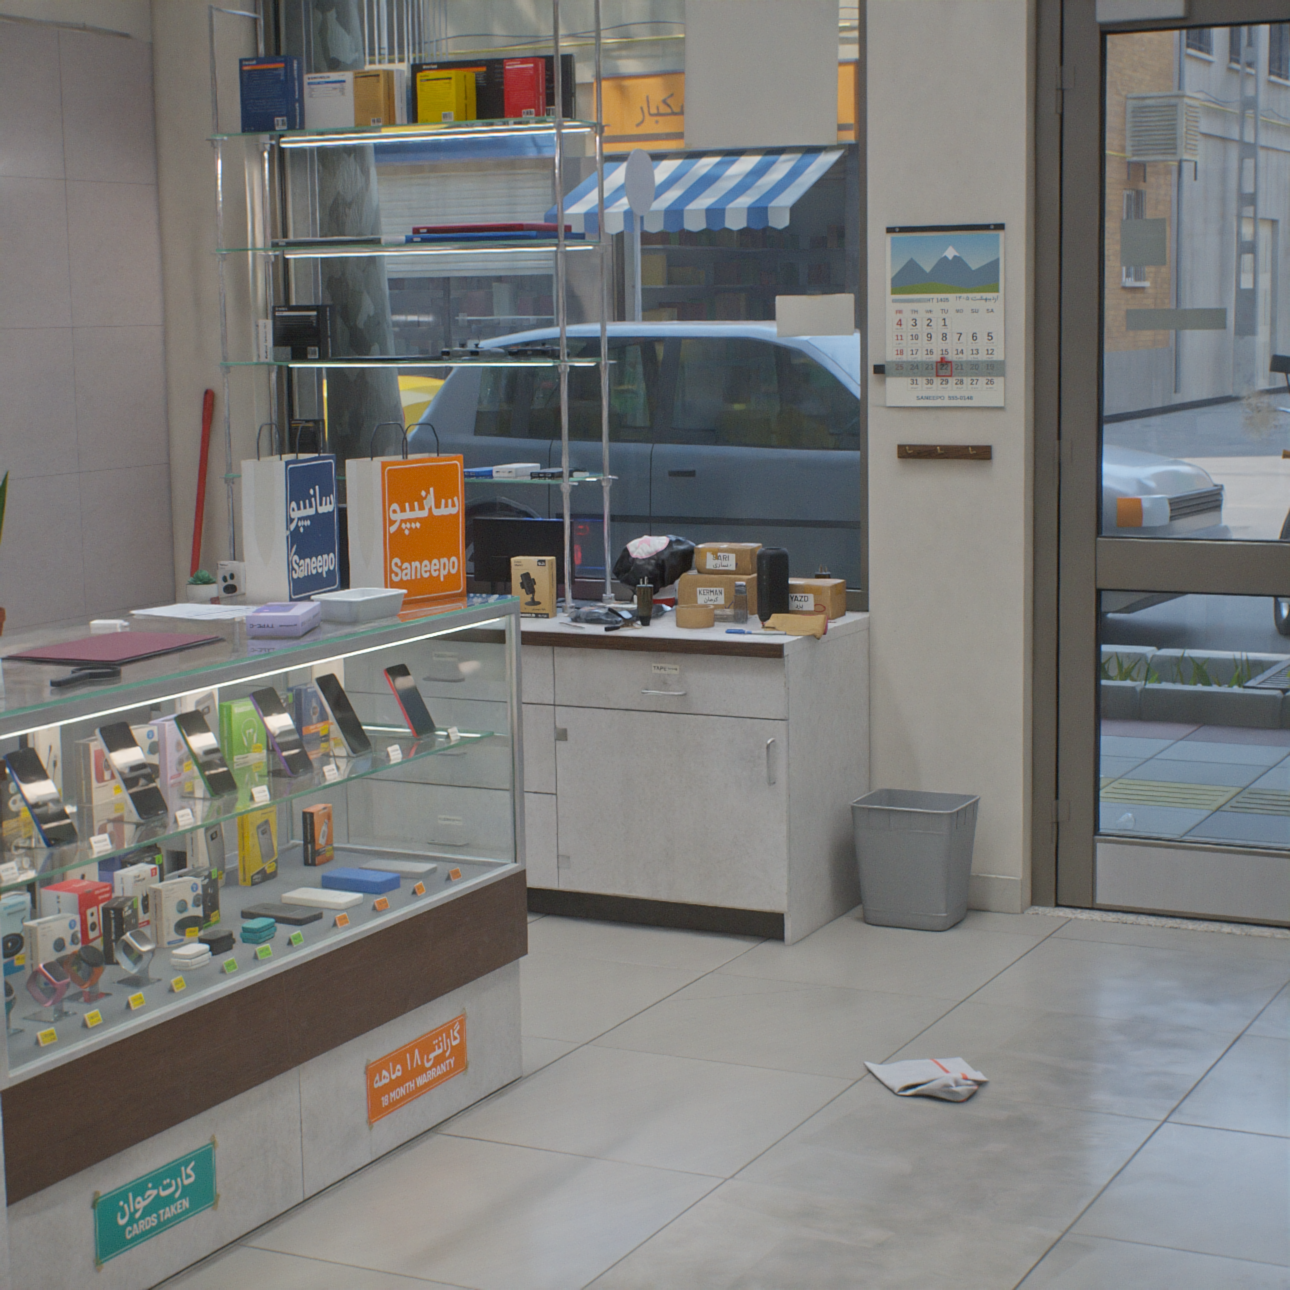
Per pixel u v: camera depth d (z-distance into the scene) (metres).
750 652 5.741
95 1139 3.667
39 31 6.506
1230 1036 5.058
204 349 6.980
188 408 7.031
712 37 6.268
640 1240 4.008
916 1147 4.427
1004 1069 4.868
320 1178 4.244
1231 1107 4.617
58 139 6.592
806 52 6.160
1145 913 6.063
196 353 6.994
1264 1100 4.654
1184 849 5.973
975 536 6.026
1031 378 5.966
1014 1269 3.859
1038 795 6.114
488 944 4.680
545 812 6.070
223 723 4.474
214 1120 3.963
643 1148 4.446
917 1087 4.749
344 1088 4.297
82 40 6.659
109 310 6.813
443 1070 4.591
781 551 6.033
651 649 5.856
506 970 4.788
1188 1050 4.970
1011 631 6.017
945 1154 4.384
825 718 5.958
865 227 6.124
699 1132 4.526
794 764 5.802
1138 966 5.600
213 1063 3.920
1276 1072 4.820
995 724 6.066
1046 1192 4.190
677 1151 4.427
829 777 5.999
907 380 6.048
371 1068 4.369
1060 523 6.007
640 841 5.960
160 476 7.047
